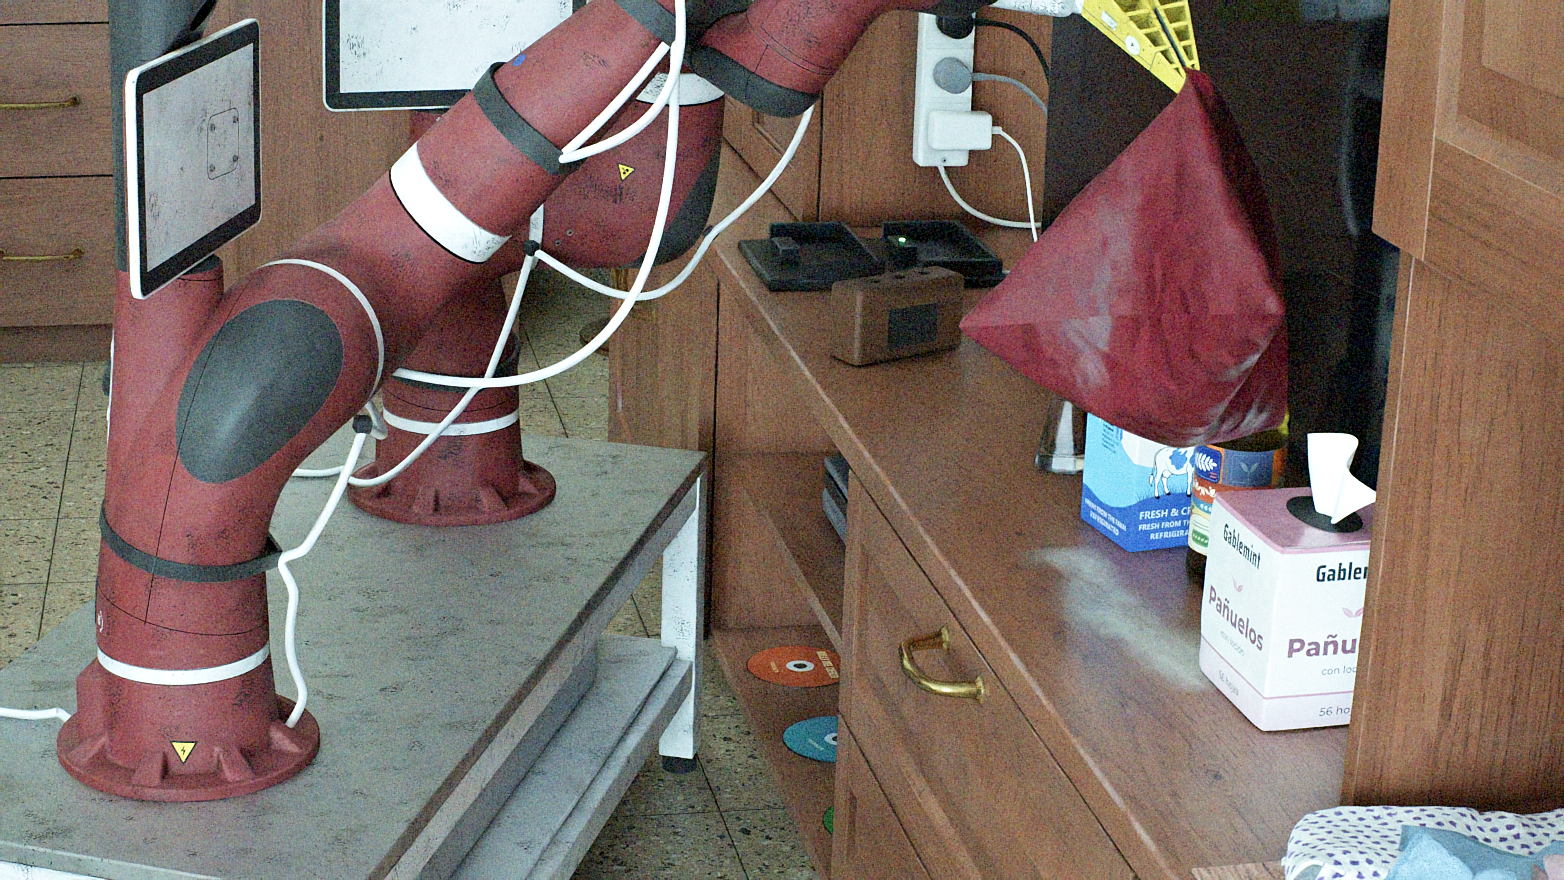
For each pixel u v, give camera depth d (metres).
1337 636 1.671
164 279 1.884
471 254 2.095
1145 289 1.519
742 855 2.729
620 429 3.626
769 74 2.054
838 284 2.448
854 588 2.266
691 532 2.827
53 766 2.031
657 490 2.712
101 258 4.267
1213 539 1.747
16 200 4.211
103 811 1.960
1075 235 1.540
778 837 2.772
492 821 2.449
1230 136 1.543
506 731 2.198
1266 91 2.052
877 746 2.198
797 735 2.805
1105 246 1.534
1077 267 1.542
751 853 2.734
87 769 2.006
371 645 2.295
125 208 1.824
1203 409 1.511
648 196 2.500
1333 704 1.686
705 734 3.017
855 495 2.253
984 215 2.982
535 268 2.529
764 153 3.160
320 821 1.964
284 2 4.205
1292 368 2.019
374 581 2.441
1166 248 1.502
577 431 4.071
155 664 1.988
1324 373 1.958
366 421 2.028
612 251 2.520
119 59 1.891
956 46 2.901
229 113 1.987
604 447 2.840
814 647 3.040
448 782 2.048
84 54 4.165
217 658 1.999
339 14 2.488
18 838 1.909
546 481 2.697
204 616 1.980
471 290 2.540
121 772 2.004
